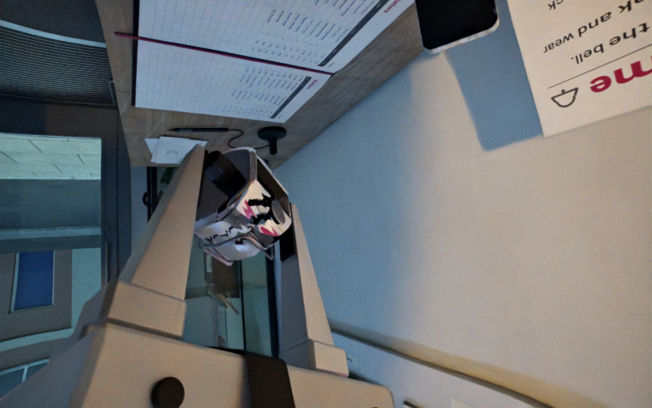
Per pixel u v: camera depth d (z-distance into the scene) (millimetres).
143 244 100
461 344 500
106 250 2346
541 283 392
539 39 308
